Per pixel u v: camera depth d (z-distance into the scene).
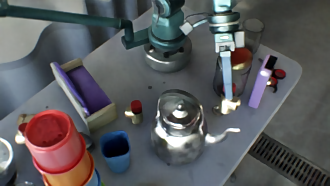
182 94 0.686
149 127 0.869
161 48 0.938
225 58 0.697
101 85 0.958
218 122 0.880
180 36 0.943
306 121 1.766
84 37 1.232
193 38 1.086
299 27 2.245
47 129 0.469
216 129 0.867
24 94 1.167
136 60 1.021
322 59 2.056
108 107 0.826
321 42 2.153
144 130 0.863
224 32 0.676
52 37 1.200
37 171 0.789
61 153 0.464
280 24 2.263
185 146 0.740
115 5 1.388
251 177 1.565
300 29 2.232
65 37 1.230
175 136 0.736
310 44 2.141
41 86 1.188
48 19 0.750
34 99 0.924
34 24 2.246
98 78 0.974
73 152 0.486
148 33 0.951
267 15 2.323
